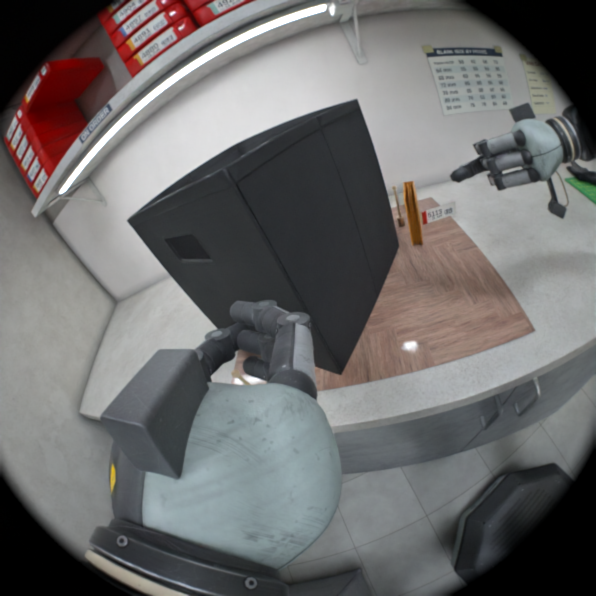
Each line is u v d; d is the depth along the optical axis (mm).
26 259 613
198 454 51
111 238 877
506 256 375
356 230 359
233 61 466
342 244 331
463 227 485
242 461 54
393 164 648
